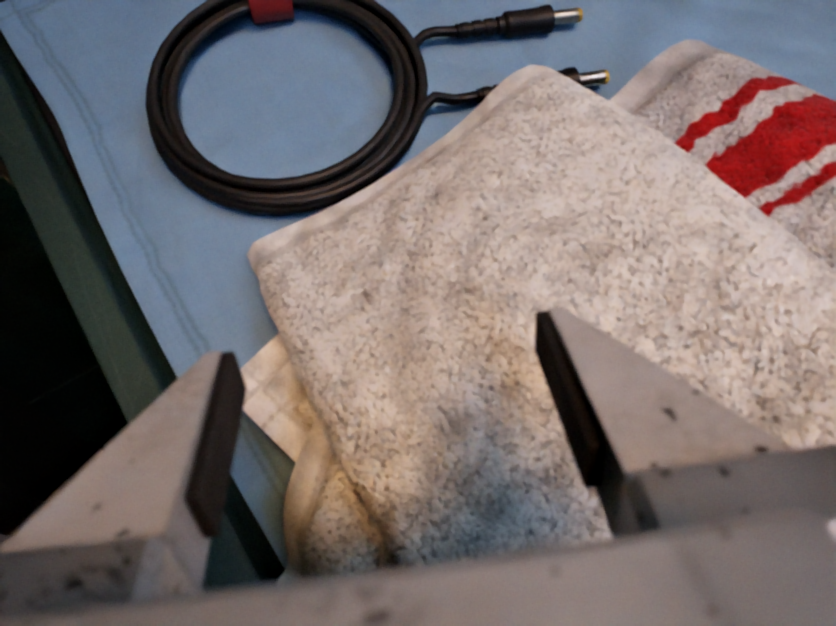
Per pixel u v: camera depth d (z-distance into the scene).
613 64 0.248
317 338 0.181
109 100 0.233
